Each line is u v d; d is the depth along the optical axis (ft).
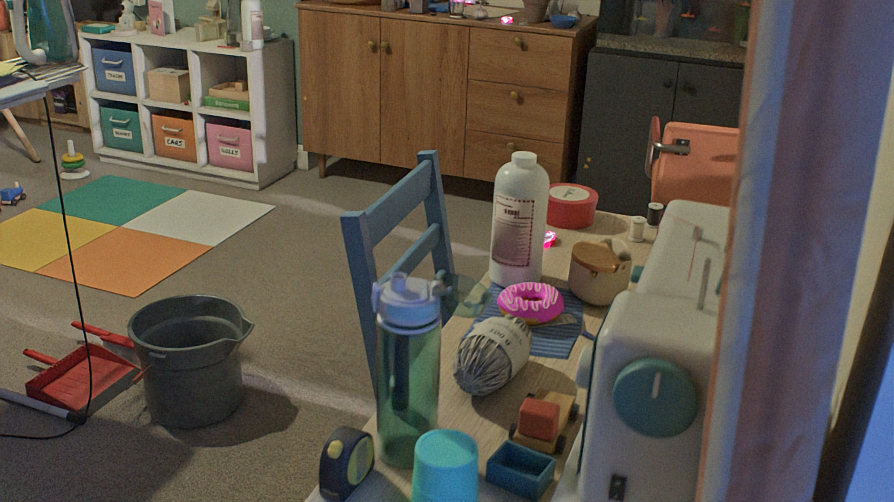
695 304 2.530
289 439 7.198
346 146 12.326
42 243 10.479
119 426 7.262
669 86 10.397
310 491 6.621
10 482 6.558
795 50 1.496
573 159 11.902
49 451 6.920
